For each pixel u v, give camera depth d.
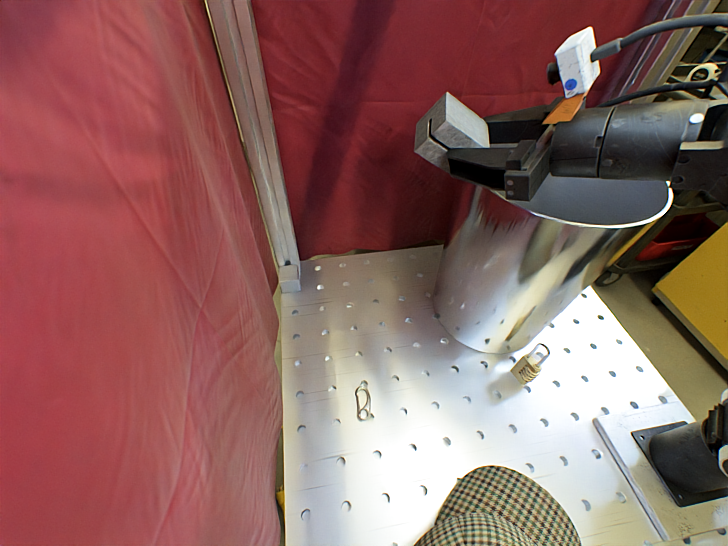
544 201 0.536
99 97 0.148
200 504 0.196
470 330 0.526
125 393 0.138
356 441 0.464
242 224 0.400
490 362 0.545
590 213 0.485
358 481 0.433
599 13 0.434
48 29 0.123
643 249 1.475
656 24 0.219
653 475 0.432
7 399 0.089
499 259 0.394
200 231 0.245
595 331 0.587
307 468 0.452
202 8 0.333
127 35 0.172
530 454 0.457
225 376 0.280
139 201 0.174
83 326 0.119
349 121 0.490
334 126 0.489
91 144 0.142
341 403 0.498
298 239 0.638
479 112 0.518
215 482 0.220
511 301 0.433
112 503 0.127
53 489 0.102
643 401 0.508
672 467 0.414
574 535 0.382
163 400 0.169
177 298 0.207
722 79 0.223
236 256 0.340
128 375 0.142
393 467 0.444
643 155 0.245
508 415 0.491
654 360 1.377
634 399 0.509
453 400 0.504
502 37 0.441
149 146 0.185
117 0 0.165
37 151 0.111
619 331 0.588
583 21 0.439
